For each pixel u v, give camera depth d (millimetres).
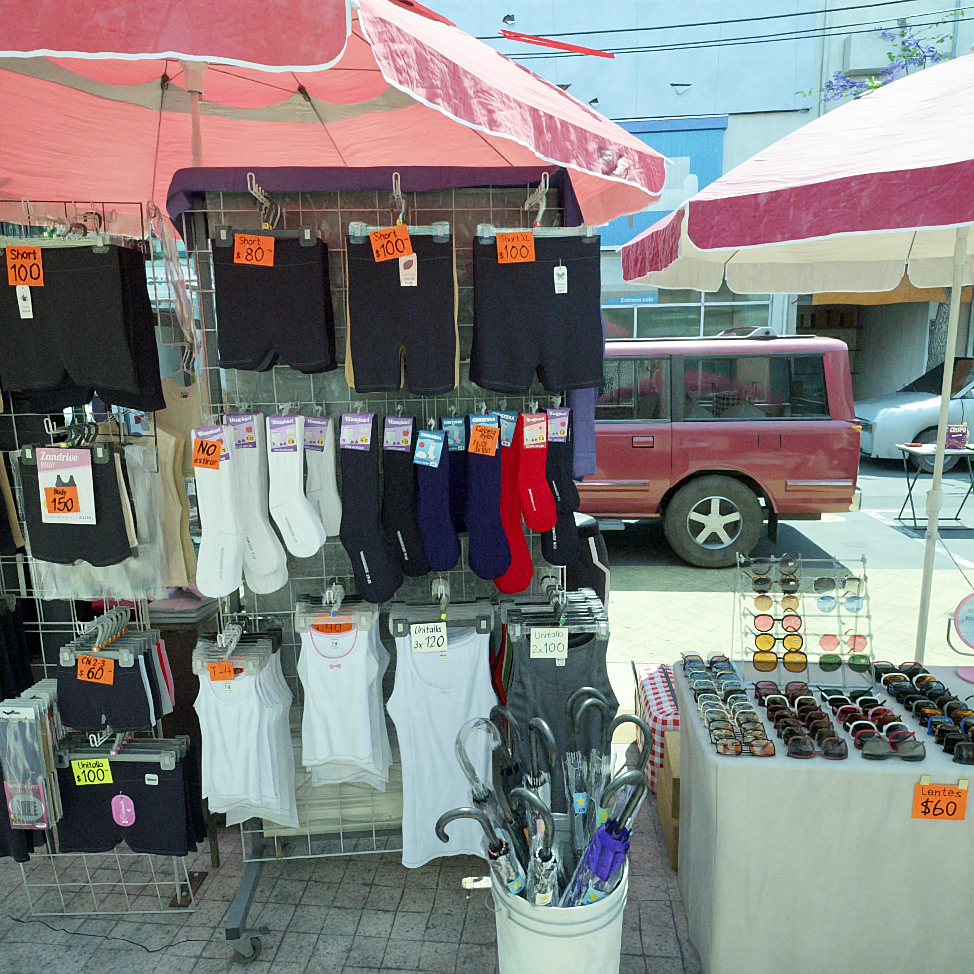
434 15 2090
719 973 1732
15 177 3010
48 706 1937
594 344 1856
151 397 1871
